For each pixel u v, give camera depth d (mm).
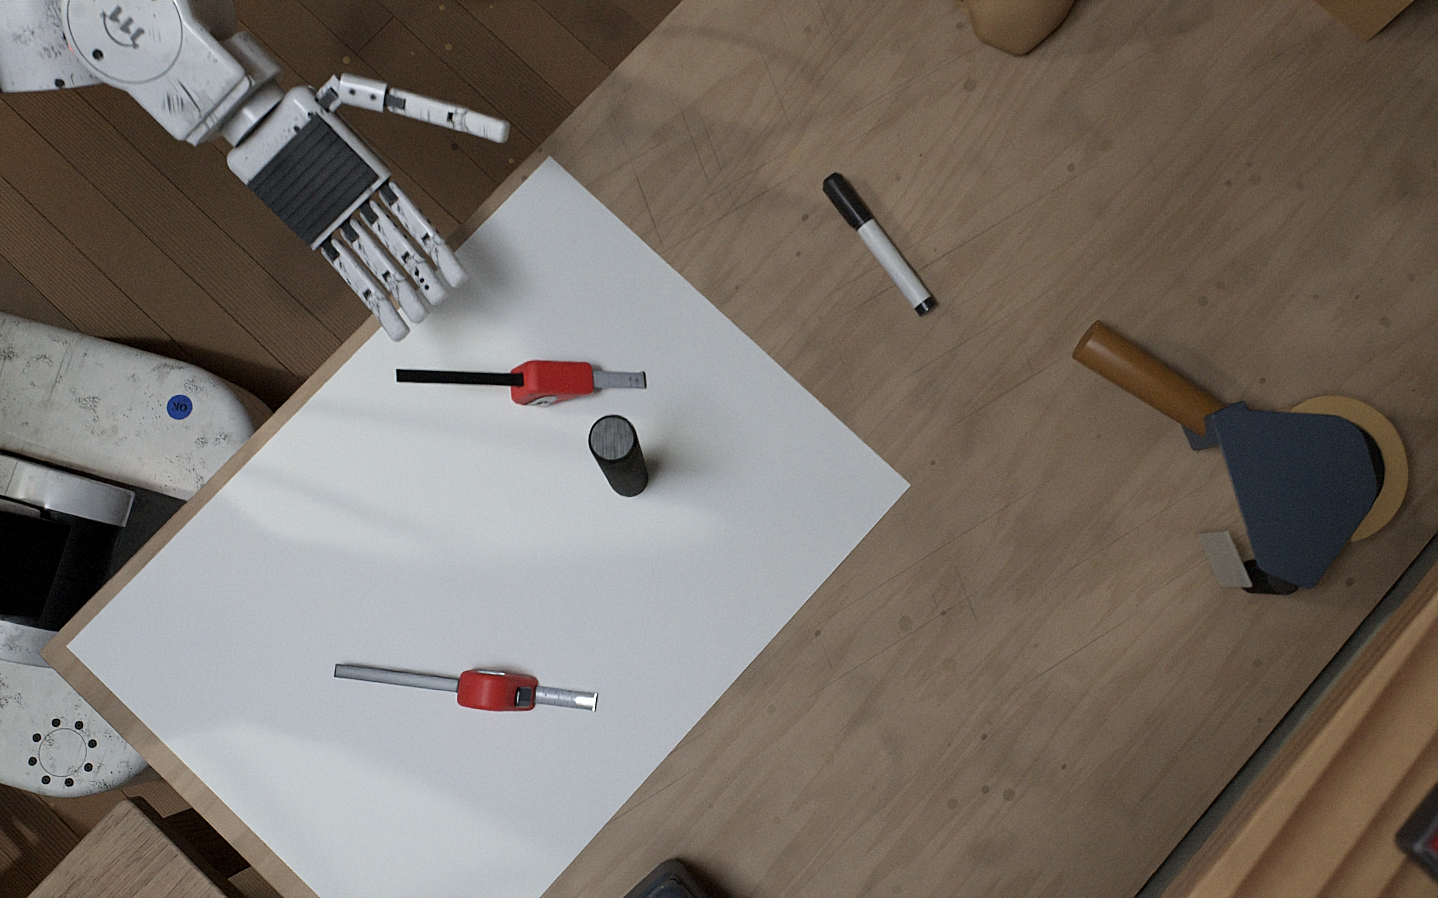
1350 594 1005
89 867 1059
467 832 961
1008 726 984
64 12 789
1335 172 1052
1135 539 1006
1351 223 1046
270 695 971
